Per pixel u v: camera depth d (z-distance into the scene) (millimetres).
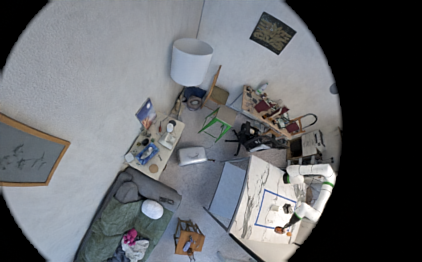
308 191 1160
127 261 771
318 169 433
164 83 1155
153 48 633
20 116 166
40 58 159
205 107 2249
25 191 205
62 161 379
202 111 2206
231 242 1222
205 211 1477
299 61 724
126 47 437
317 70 589
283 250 400
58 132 321
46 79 206
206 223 1396
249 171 957
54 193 361
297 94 1067
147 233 988
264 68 1165
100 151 645
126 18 328
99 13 225
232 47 1201
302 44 544
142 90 801
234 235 692
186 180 1680
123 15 306
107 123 600
